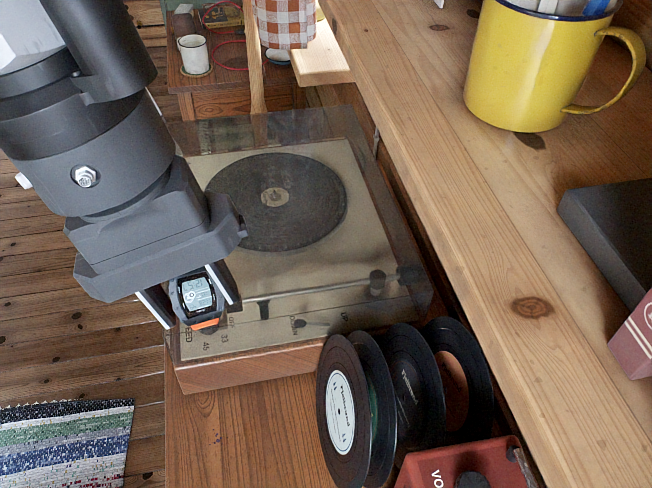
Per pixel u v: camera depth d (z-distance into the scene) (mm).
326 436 639
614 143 322
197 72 1510
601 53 399
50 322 1650
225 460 649
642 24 390
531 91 305
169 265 362
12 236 1893
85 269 363
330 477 638
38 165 284
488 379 546
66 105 266
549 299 241
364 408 534
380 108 346
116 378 1525
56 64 266
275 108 1633
